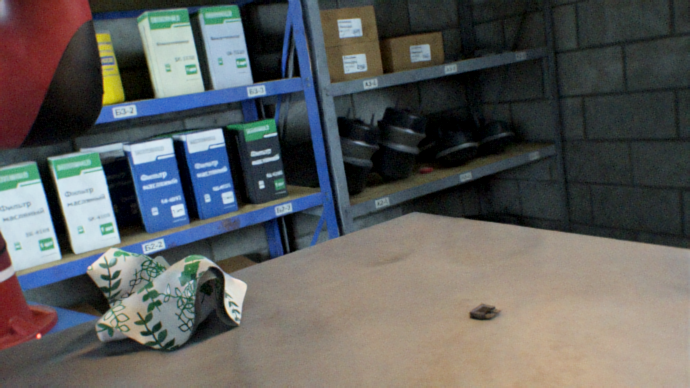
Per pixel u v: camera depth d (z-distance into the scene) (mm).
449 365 414
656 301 461
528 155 2729
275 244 2619
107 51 1784
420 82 3010
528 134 3033
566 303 482
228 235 2508
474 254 632
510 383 380
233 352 490
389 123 2441
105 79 1783
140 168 1862
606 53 2608
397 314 511
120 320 529
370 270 634
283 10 2570
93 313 2064
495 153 2786
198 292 519
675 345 395
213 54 1959
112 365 506
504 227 711
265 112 2547
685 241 2528
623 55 2555
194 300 517
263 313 563
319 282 622
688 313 435
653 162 2556
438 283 566
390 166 2457
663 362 378
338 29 2213
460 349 433
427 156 2868
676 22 2353
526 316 469
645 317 439
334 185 2190
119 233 1983
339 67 2230
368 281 601
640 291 483
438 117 3092
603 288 499
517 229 695
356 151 2298
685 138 2432
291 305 571
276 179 2114
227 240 2507
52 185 2136
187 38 1904
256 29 2508
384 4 2855
